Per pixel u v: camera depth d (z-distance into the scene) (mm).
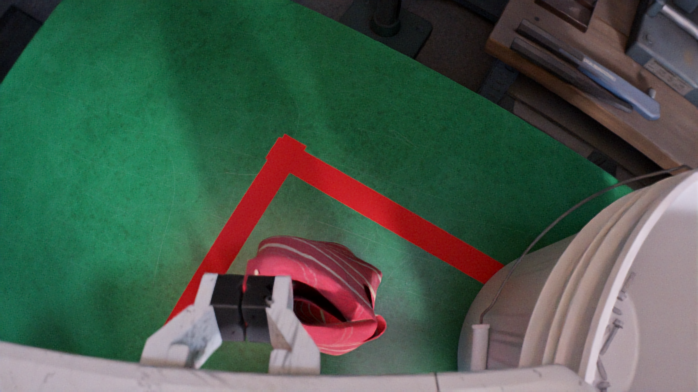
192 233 583
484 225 586
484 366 402
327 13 1645
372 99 625
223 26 653
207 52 642
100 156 607
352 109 621
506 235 583
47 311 556
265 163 604
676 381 440
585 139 784
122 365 110
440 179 600
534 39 606
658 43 578
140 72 636
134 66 639
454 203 592
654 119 587
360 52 641
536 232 584
